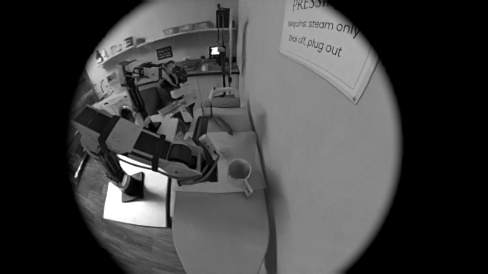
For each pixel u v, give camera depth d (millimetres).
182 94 364
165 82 365
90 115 124
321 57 139
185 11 923
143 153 188
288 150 315
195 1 822
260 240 330
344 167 128
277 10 219
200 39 1325
